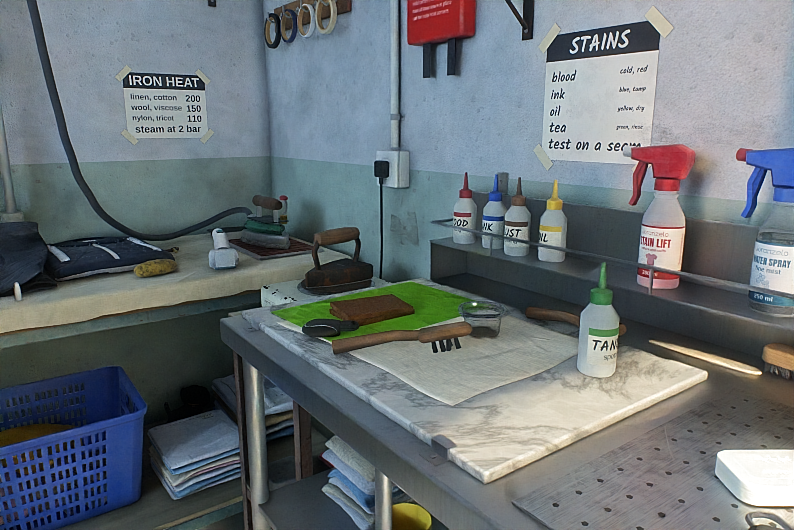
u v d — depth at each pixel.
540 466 0.535
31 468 1.385
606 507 0.473
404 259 1.458
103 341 1.822
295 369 0.750
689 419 0.614
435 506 0.518
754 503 0.472
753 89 0.769
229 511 1.518
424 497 0.531
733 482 0.487
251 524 1.490
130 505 1.499
